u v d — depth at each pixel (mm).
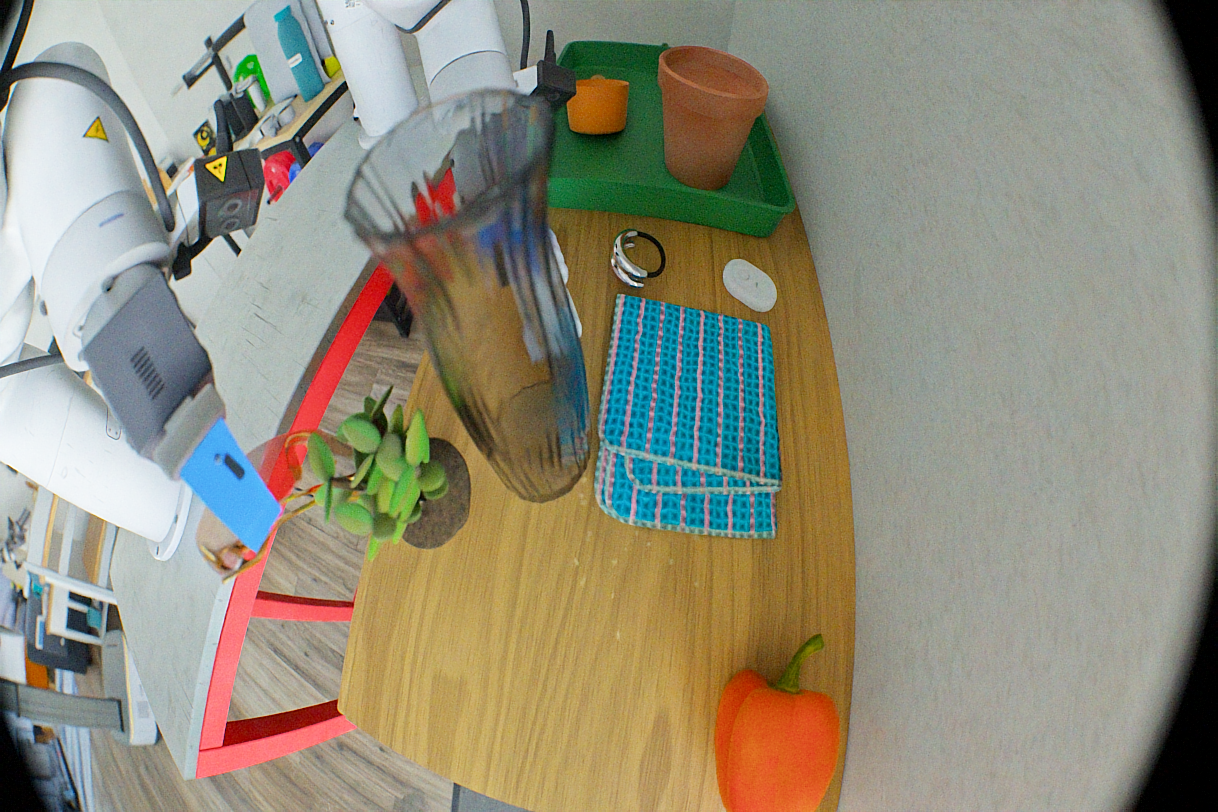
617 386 269
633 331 288
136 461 137
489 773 164
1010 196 86
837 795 134
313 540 976
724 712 158
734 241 347
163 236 78
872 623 173
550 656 200
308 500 1038
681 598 213
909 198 177
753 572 216
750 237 350
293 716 254
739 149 335
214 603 158
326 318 274
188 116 847
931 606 123
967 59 95
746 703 147
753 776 115
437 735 173
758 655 191
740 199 310
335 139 443
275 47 576
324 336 269
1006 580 76
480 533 235
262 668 745
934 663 107
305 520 1006
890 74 176
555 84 272
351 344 308
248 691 691
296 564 933
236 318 288
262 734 190
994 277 104
